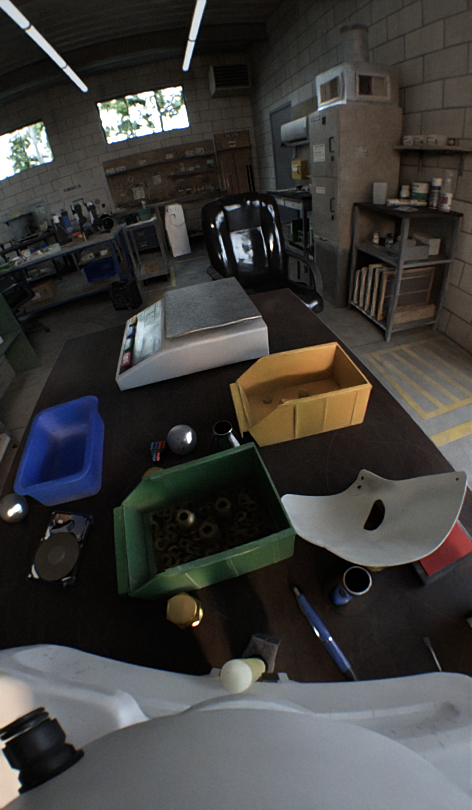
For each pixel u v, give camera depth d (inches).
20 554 12.31
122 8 74.71
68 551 12.16
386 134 65.30
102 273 153.71
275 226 66.73
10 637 9.17
